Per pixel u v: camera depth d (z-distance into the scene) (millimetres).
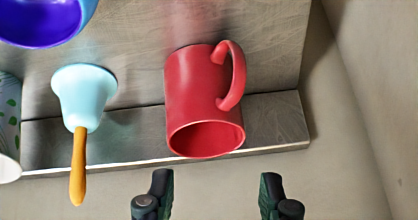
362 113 541
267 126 522
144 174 517
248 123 525
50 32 365
